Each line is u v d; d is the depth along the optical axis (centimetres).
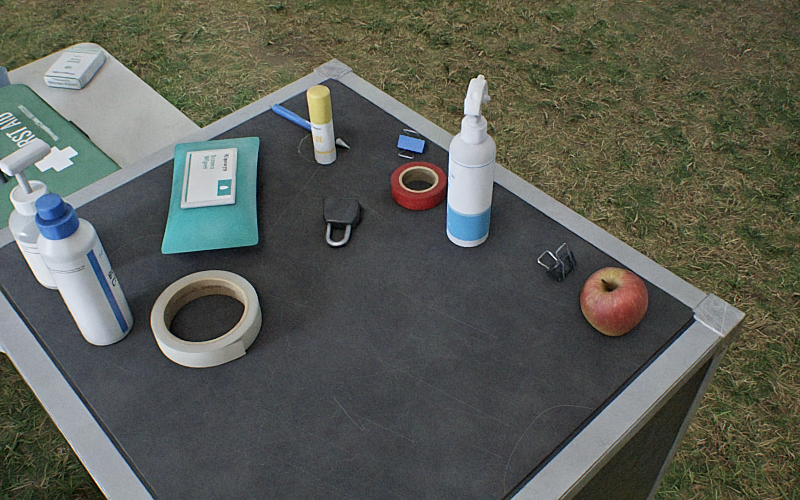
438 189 84.3
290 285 77.8
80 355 72.4
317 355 71.7
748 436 169.3
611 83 262.4
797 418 172.0
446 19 291.5
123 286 78.2
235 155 85.2
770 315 192.2
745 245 208.9
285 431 66.3
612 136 242.7
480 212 77.3
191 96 263.5
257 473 63.6
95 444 66.1
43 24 299.3
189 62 278.1
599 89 260.3
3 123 115.5
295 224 83.8
